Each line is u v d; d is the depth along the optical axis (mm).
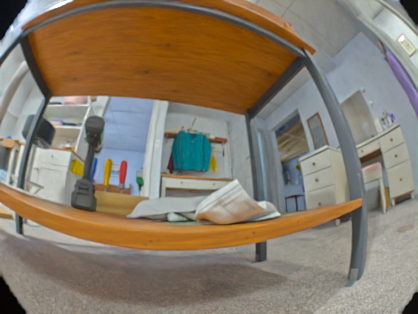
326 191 1182
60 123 1326
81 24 265
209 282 439
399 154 681
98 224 100
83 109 1543
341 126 349
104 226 101
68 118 1597
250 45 500
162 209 274
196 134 2690
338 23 1089
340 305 136
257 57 555
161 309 239
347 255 383
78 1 162
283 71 613
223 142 2946
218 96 802
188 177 2092
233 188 181
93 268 365
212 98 816
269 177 3176
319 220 182
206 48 519
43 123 642
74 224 89
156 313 217
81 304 136
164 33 432
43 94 439
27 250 173
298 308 199
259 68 613
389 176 791
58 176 1074
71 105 1403
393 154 757
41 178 954
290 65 567
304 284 308
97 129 294
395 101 824
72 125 1388
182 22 398
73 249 468
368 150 1074
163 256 761
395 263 120
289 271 444
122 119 3456
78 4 174
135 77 620
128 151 5253
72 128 1366
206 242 127
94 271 344
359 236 243
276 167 3225
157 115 2146
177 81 684
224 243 132
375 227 522
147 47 479
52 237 475
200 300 308
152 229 121
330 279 273
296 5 1087
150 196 1785
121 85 649
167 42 474
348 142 326
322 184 1239
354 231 264
